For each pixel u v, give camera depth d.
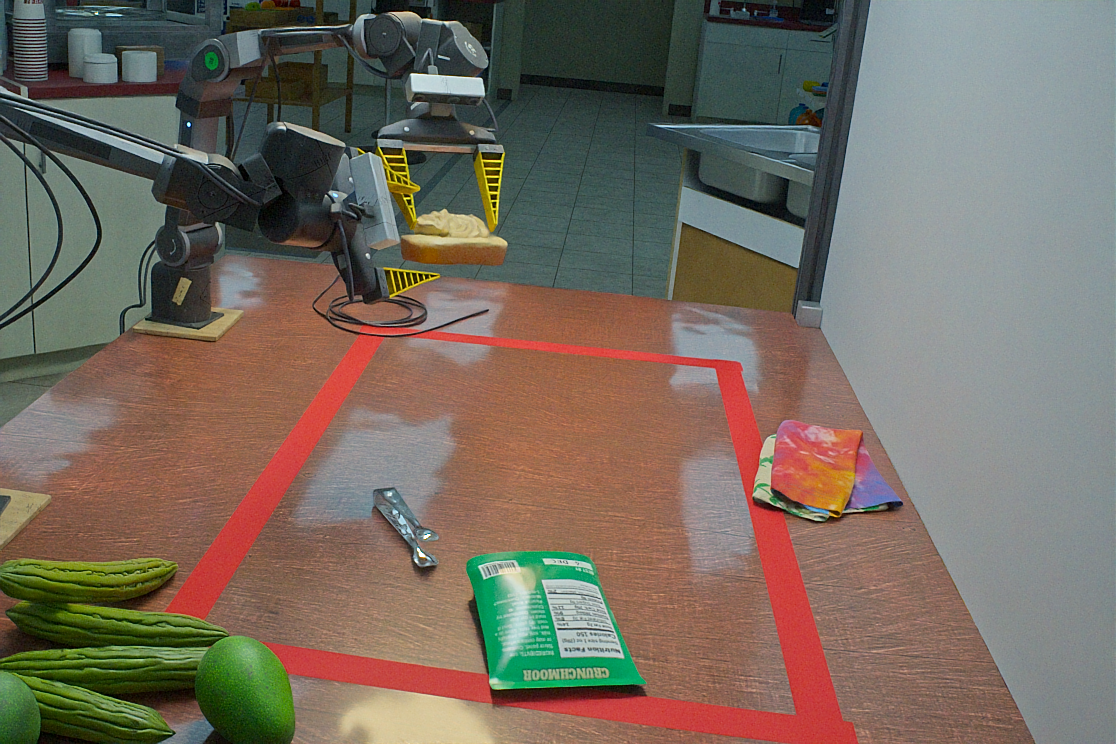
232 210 1.044
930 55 1.420
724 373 1.683
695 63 9.845
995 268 1.118
